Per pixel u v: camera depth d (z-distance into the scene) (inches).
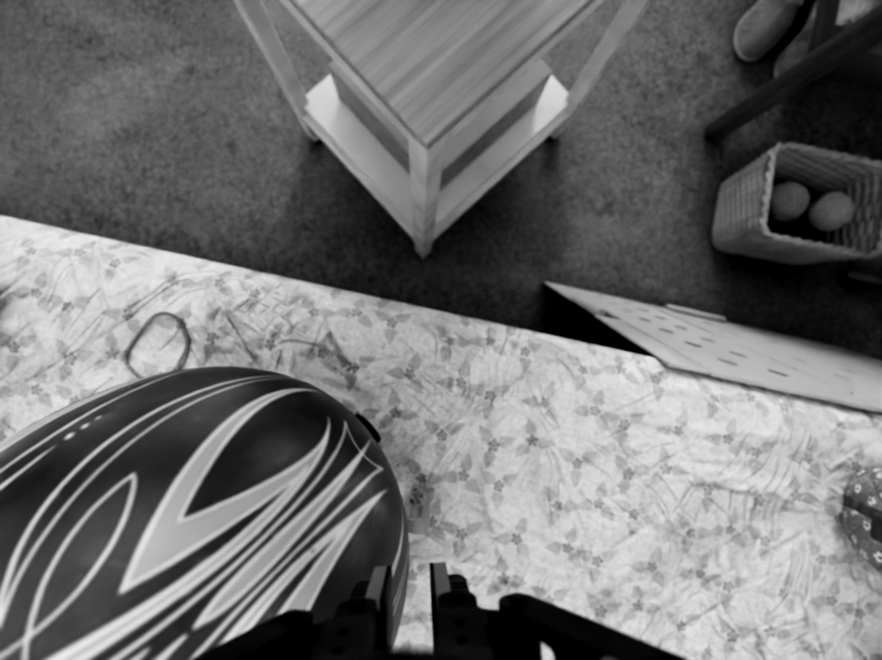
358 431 10.87
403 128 16.17
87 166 37.16
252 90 37.92
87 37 37.41
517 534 16.24
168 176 37.44
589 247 38.91
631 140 39.31
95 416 8.09
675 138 39.49
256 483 7.74
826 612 16.52
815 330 39.65
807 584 16.52
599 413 16.37
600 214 39.02
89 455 7.32
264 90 37.97
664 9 39.73
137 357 15.63
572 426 16.33
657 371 17.02
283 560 7.36
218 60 37.85
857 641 16.54
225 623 6.63
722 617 16.43
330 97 32.31
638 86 39.45
